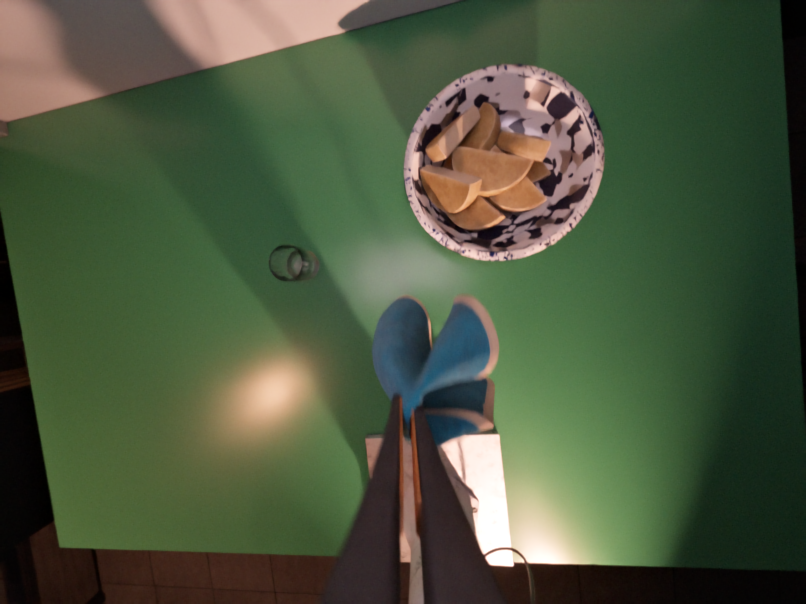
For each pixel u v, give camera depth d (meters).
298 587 1.644
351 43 0.585
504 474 0.591
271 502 0.677
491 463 0.575
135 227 0.687
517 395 0.577
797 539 0.519
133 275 0.696
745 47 0.487
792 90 1.163
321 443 0.648
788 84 1.164
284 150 0.620
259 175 0.632
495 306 0.573
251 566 1.683
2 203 0.742
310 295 0.631
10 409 0.780
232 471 0.687
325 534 0.660
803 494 0.513
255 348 0.659
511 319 0.570
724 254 0.509
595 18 0.517
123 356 0.715
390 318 0.241
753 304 0.507
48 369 0.752
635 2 0.507
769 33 0.481
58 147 0.706
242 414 0.674
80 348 0.733
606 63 0.519
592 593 1.400
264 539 0.685
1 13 0.475
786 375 0.506
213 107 0.639
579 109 0.446
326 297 0.626
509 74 0.458
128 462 0.732
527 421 0.578
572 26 0.524
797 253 1.193
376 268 0.605
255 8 0.517
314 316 0.632
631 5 0.508
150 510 0.730
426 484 0.081
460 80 0.468
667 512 0.549
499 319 0.574
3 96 0.644
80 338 0.731
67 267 0.724
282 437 0.662
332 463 0.647
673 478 0.544
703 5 0.492
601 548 0.571
